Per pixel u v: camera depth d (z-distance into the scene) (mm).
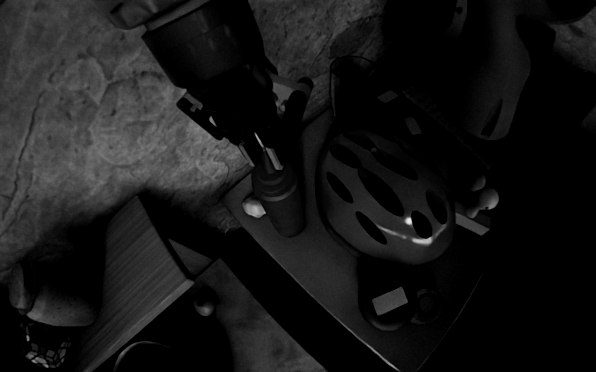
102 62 179
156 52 117
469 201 364
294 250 381
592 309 549
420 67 570
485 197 269
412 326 288
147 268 242
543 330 705
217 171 425
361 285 335
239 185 460
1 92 107
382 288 327
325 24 370
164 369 327
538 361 611
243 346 371
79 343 197
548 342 643
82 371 177
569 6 88
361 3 385
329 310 325
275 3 275
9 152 142
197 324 400
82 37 147
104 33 162
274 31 309
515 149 394
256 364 351
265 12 276
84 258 261
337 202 318
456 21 1233
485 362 766
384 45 560
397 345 278
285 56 358
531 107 445
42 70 134
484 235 328
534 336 715
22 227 187
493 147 394
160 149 306
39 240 216
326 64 458
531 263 819
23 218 185
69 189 226
